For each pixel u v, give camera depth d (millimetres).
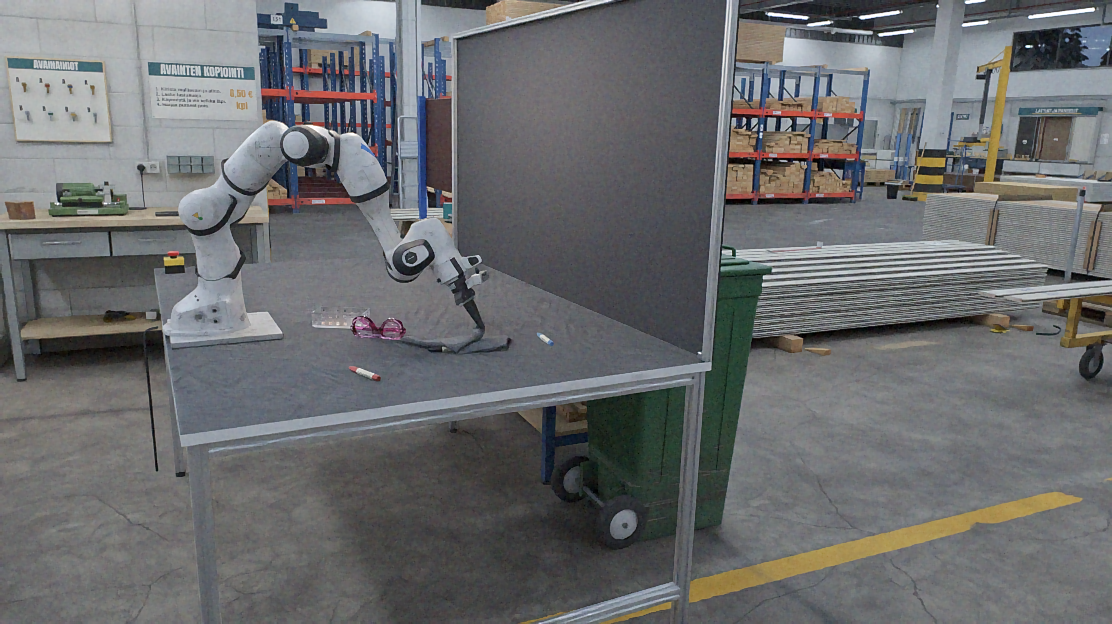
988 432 4067
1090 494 3385
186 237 4618
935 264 6357
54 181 4805
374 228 2178
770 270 2781
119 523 2923
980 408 4425
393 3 20930
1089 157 22508
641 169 2301
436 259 2119
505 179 3153
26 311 4894
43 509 3011
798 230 12324
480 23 21988
